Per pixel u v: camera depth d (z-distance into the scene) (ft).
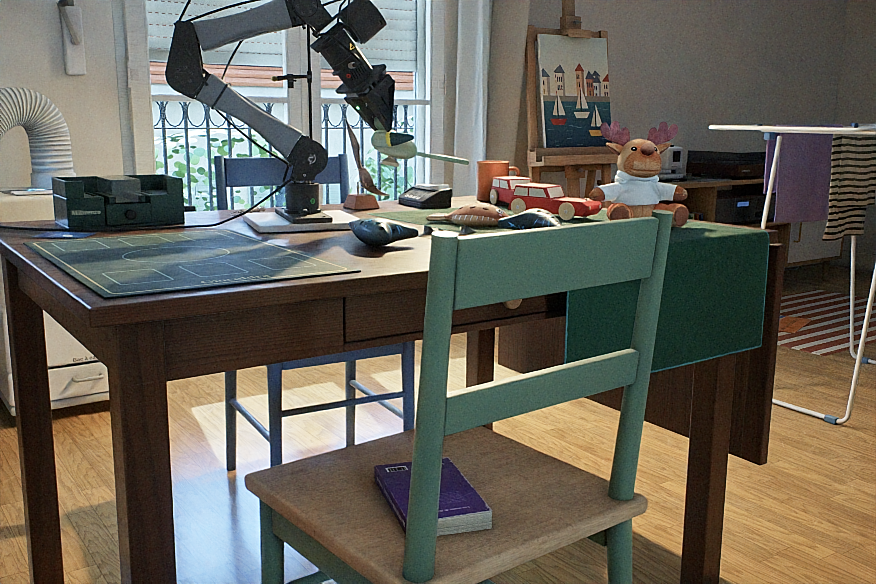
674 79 15.410
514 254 3.033
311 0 5.229
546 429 8.882
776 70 16.925
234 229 5.333
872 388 10.330
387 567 3.255
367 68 5.461
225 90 5.250
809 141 10.287
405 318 4.208
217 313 3.669
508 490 3.919
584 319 4.633
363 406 9.519
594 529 3.670
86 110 10.099
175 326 3.578
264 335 3.807
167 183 5.461
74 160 10.118
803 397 9.973
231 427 7.707
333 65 5.407
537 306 4.674
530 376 3.277
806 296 15.357
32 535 5.742
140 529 3.556
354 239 4.971
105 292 3.445
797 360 11.453
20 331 5.484
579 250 3.237
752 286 5.390
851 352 11.481
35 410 5.615
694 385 5.659
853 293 11.251
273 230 5.207
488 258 2.961
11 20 9.532
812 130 8.356
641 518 6.971
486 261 2.959
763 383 5.718
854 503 7.299
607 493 3.900
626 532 3.864
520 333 7.734
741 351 5.831
